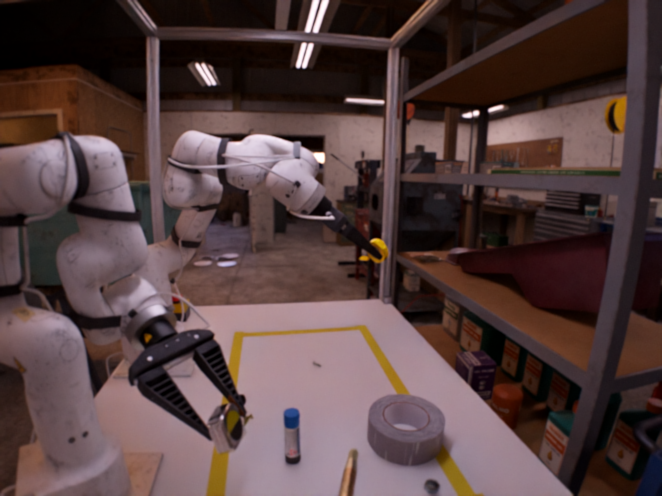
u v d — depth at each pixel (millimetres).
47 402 368
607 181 592
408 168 2913
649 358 681
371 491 497
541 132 5296
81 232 453
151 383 452
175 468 523
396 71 1163
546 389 1178
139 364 449
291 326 1091
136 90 6051
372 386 778
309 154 712
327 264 5309
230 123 6338
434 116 7117
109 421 617
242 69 6308
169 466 525
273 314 1183
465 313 1542
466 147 7203
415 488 501
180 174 716
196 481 501
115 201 448
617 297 573
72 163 381
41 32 5493
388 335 1039
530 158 5555
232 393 500
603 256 754
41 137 5691
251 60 6266
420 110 7031
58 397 375
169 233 2118
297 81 6521
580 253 821
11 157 334
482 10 5430
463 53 6773
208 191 786
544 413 1121
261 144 706
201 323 1091
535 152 5430
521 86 1272
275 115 6446
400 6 4622
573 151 4686
